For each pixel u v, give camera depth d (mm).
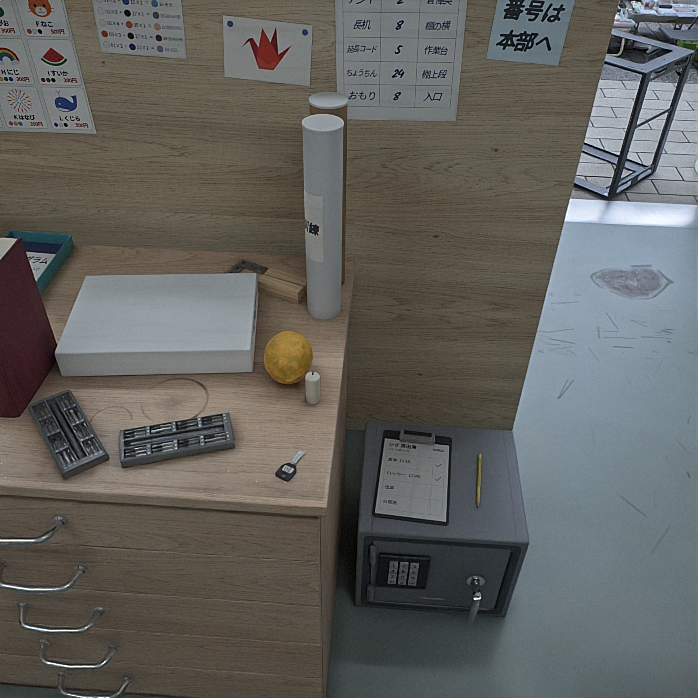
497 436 1628
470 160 1277
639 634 1582
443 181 1308
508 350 1565
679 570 1709
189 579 1085
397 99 1212
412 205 1345
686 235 2903
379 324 1542
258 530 987
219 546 1020
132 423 1029
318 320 1221
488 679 1499
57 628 1139
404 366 1618
